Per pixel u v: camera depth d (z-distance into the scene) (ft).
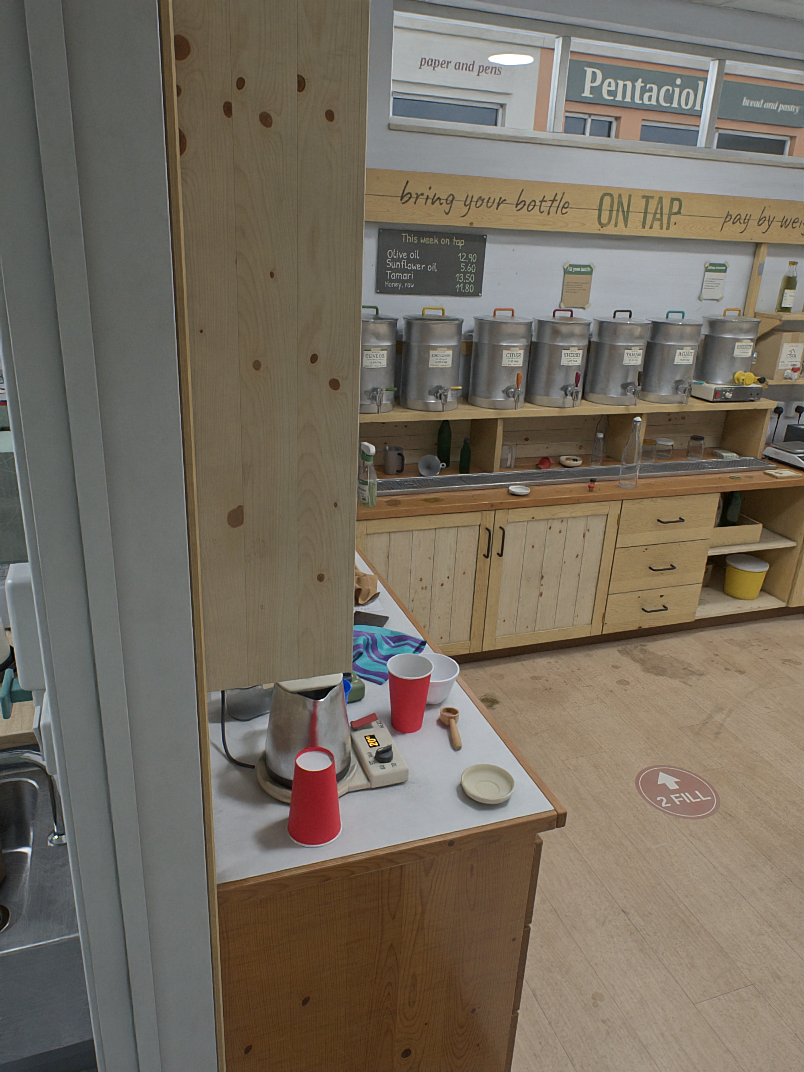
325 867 3.829
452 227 10.939
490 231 11.143
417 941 4.334
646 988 6.572
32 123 2.194
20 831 4.603
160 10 2.218
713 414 13.557
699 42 11.464
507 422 12.250
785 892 7.631
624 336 11.384
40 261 2.319
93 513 2.593
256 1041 4.188
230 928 3.849
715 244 12.454
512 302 11.641
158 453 2.634
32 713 4.798
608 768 9.328
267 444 3.044
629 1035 6.173
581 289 11.919
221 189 2.672
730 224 12.146
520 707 10.473
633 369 11.592
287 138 2.684
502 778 4.462
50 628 2.722
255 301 2.839
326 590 3.360
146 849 3.180
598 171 11.367
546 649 11.938
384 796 4.324
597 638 12.210
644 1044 6.108
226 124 2.608
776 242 12.547
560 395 11.348
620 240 11.874
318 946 4.093
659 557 11.737
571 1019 6.279
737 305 13.008
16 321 2.354
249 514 3.120
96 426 2.499
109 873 3.161
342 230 2.853
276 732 4.205
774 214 12.349
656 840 8.225
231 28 2.516
